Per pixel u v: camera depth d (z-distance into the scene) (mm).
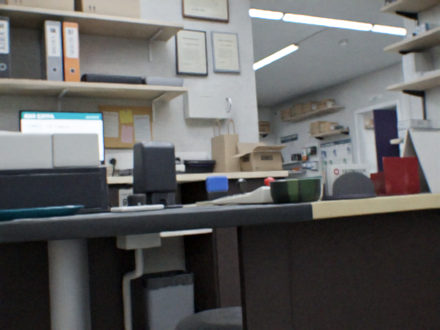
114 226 736
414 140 1054
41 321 1042
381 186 983
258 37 6118
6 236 737
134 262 1138
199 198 2999
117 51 3165
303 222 938
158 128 3245
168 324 2765
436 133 1104
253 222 799
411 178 1014
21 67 2904
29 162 1042
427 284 1065
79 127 2839
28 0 2682
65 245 799
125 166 3072
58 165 1067
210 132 3408
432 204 1011
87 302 816
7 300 1017
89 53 3086
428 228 1079
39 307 1042
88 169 1075
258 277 886
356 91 8631
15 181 1009
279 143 10757
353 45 6703
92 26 2943
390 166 986
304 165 9766
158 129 3244
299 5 5153
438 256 1086
